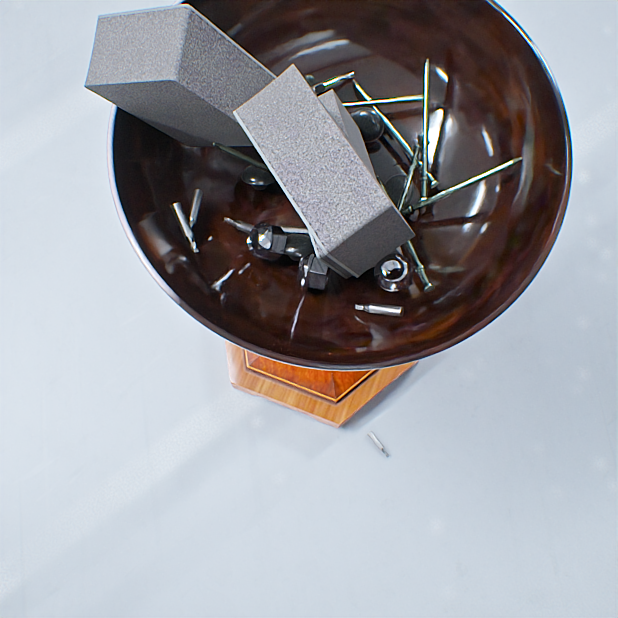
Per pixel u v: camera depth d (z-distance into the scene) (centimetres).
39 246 87.8
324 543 79.7
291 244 49.2
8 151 90.9
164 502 80.7
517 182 48.6
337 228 37.3
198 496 80.8
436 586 78.7
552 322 86.0
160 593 78.3
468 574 79.1
